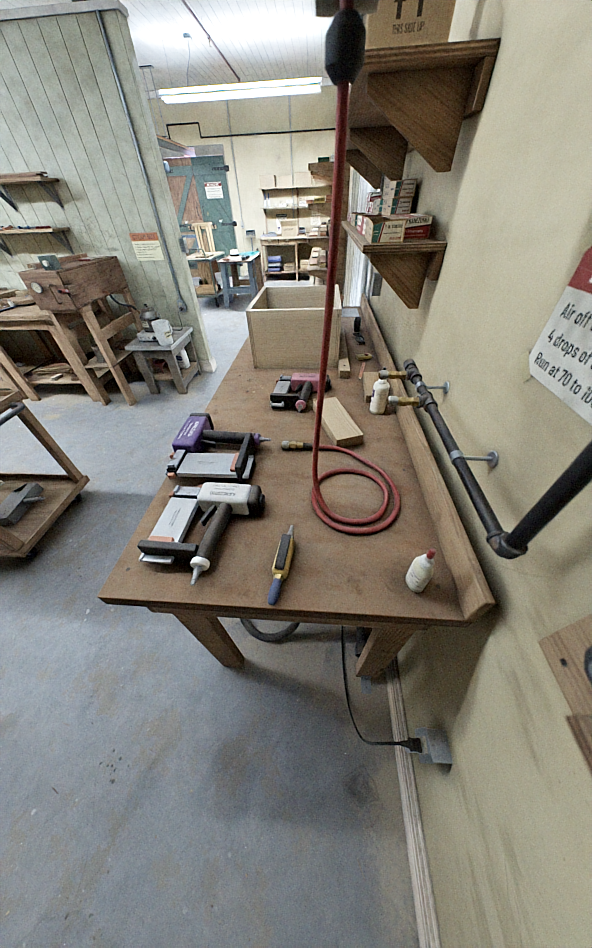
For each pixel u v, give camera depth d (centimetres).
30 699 113.0
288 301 149.5
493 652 49.7
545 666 38.4
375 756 98.3
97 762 99.4
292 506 70.8
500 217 50.7
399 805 90.2
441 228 76.2
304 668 117.5
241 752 100.1
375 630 79.1
